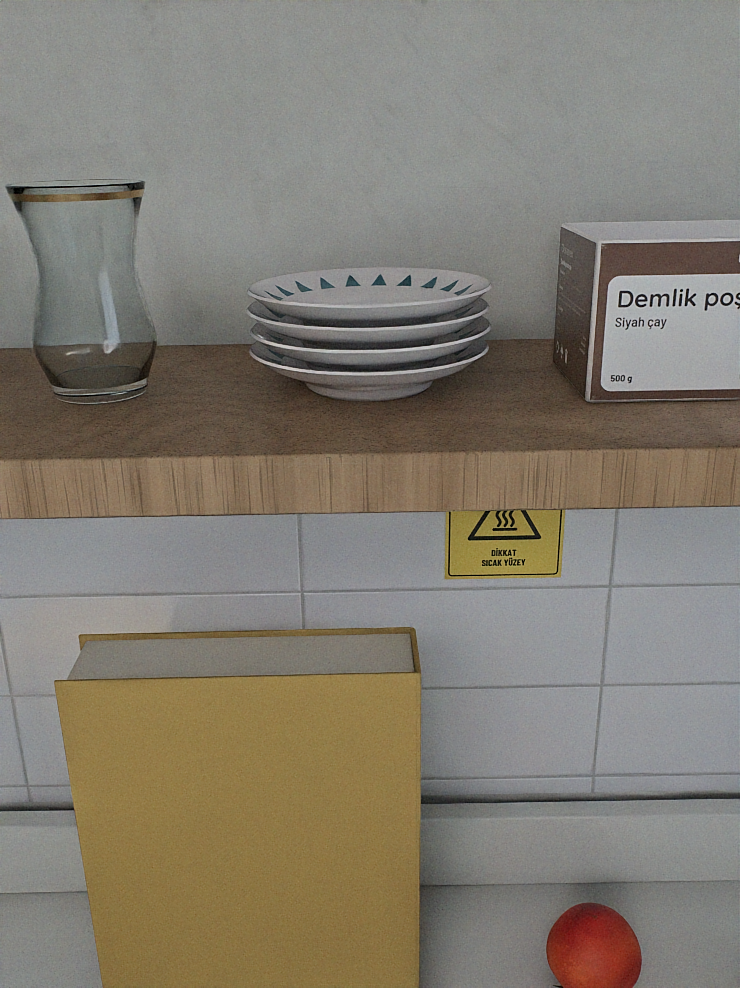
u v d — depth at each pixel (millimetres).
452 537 587
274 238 528
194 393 433
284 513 358
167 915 506
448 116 505
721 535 588
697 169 516
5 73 496
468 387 435
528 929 623
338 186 518
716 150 513
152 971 520
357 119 506
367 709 460
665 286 389
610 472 352
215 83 499
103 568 593
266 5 486
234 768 472
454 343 391
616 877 657
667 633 613
